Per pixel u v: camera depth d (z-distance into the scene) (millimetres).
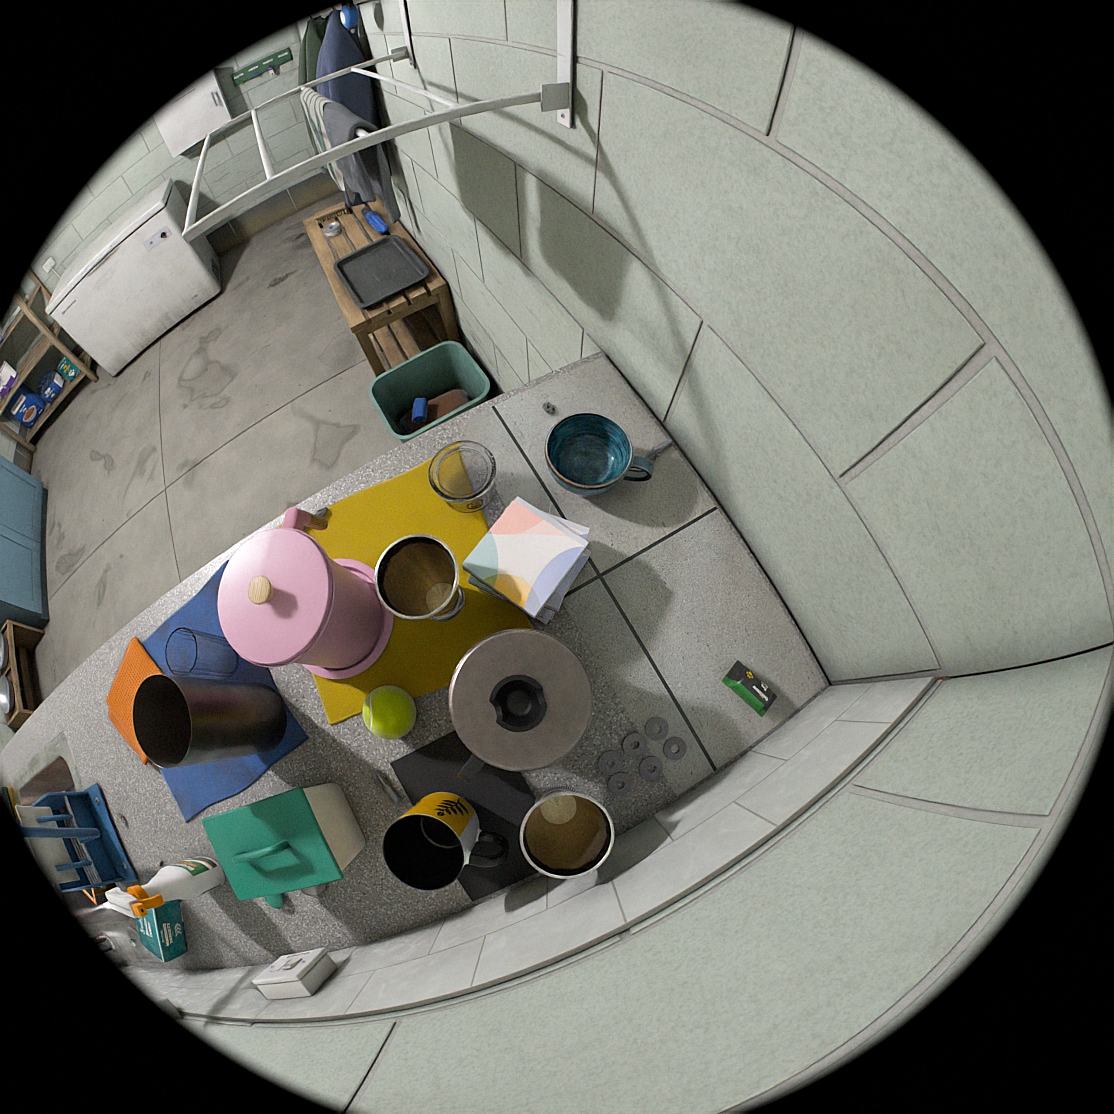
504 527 520
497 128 519
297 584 409
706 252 371
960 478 245
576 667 421
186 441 1731
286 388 1781
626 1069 130
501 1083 141
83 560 1578
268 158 327
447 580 575
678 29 176
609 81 290
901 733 316
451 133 650
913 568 331
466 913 454
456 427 653
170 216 1349
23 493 1430
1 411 1313
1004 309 143
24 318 1195
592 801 395
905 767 264
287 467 1665
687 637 563
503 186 635
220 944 424
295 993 300
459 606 574
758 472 500
